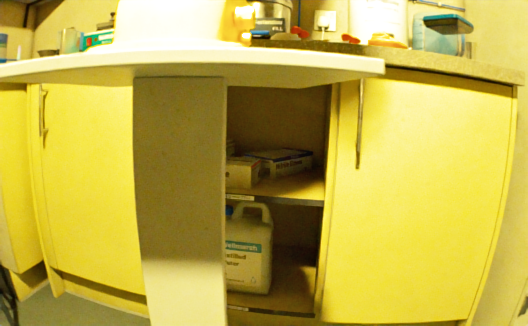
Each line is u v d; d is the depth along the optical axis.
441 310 0.830
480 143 0.736
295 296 0.992
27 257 0.943
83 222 0.932
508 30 0.785
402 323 0.921
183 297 0.372
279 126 1.291
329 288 0.858
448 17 0.694
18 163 0.911
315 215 1.336
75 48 0.877
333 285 0.855
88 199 0.912
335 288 0.856
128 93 0.834
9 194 0.866
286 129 1.290
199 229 0.358
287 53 0.218
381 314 0.854
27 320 0.839
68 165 0.903
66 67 0.200
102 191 0.899
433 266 0.809
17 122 0.890
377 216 0.806
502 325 0.713
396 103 0.751
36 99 0.882
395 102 0.751
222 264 0.370
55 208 0.942
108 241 0.929
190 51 0.210
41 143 0.907
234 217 1.000
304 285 1.061
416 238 0.802
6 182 0.850
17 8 1.197
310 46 0.716
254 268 0.972
